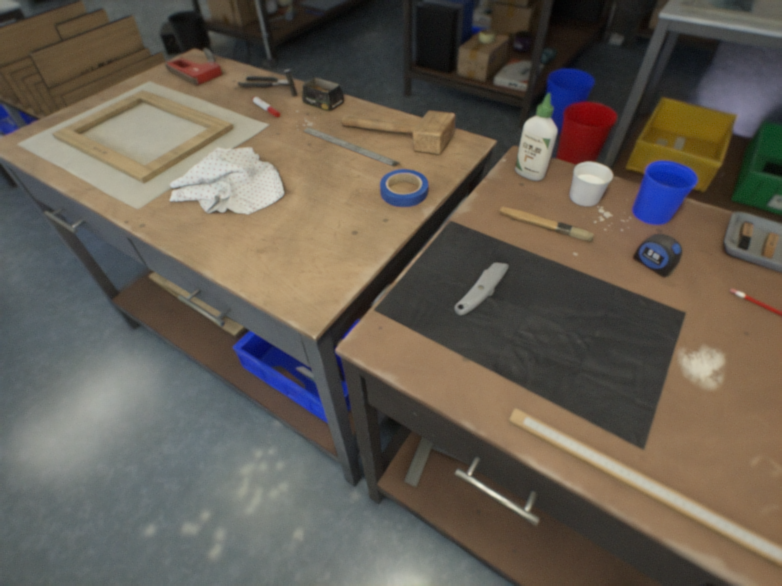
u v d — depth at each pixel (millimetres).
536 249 927
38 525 1407
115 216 1038
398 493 1245
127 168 1130
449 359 763
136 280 1817
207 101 1386
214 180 1072
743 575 552
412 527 1371
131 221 1025
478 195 1048
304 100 1348
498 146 2700
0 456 1554
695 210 991
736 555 566
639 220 975
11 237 2298
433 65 2961
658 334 782
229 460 1521
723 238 931
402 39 3786
